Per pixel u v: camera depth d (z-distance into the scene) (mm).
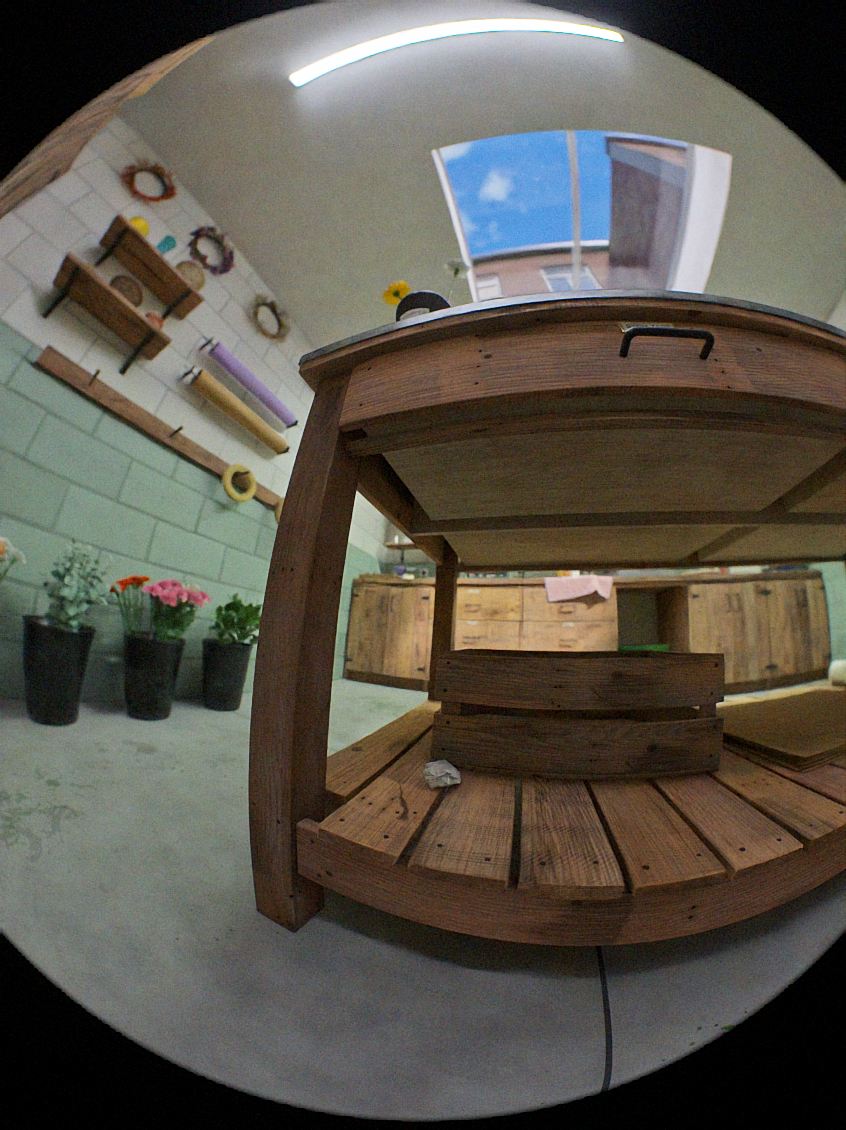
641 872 148
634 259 3136
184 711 926
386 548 3256
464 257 1337
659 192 1645
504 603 2087
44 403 501
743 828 144
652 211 2027
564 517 649
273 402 1511
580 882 157
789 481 323
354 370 403
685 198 690
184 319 975
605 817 252
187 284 792
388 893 204
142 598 850
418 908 190
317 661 335
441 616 1041
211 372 1193
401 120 533
